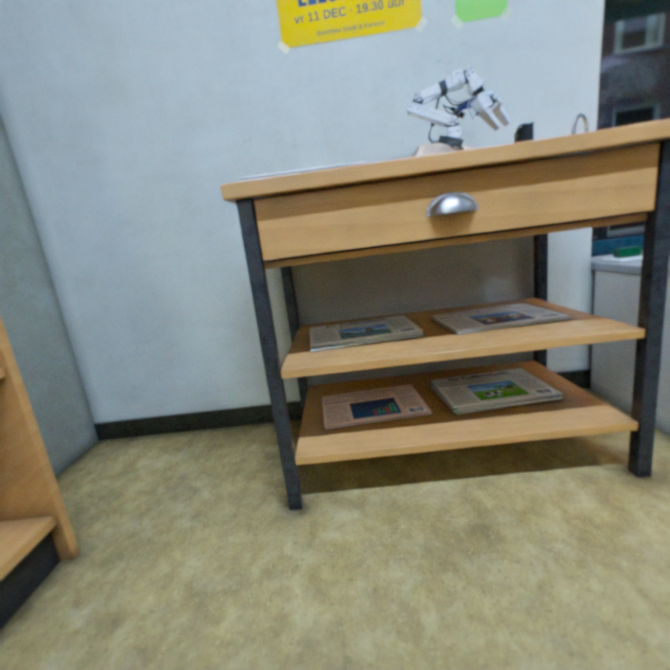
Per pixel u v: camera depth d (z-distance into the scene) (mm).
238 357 1422
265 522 934
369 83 1193
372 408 1120
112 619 730
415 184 775
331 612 684
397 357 868
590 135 720
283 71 1191
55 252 1345
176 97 1217
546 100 1192
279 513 960
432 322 1144
